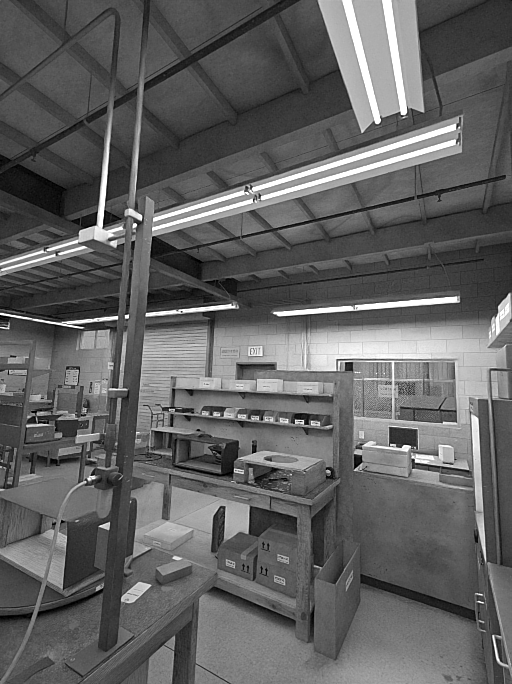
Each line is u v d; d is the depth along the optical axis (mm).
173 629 1268
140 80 1180
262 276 6598
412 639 2271
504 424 1605
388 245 4346
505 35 1789
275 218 4293
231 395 3486
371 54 1343
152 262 4491
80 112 2725
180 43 2112
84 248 3310
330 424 2931
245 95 2499
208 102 2573
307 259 4901
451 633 2346
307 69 2281
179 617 1296
